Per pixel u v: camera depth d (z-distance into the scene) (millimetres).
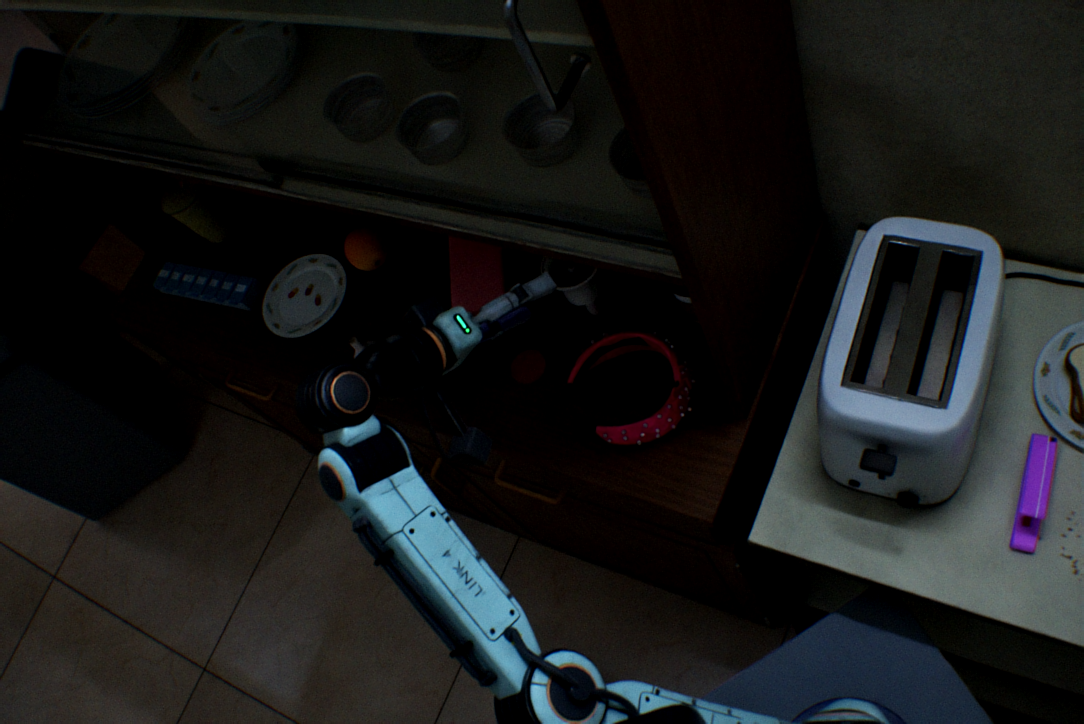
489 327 801
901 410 875
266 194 1103
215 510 2342
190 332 1489
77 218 2573
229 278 1476
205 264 1551
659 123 683
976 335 883
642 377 1191
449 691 1933
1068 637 898
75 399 2102
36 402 2047
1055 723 1434
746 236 940
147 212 1569
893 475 949
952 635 1250
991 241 922
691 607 1855
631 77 624
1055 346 1027
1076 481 965
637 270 879
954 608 954
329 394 645
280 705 2039
